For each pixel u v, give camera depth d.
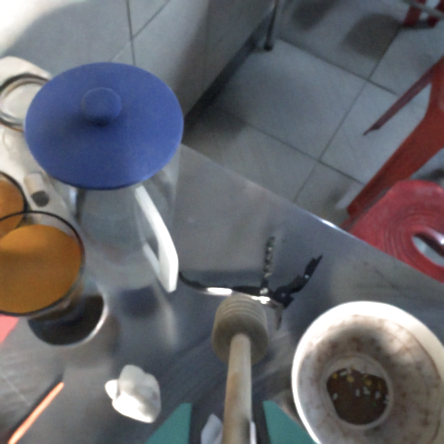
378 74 1.658
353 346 0.474
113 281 0.499
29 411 0.440
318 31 1.726
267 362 0.475
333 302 0.507
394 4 1.818
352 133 1.540
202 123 1.513
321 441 0.394
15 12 0.612
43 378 0.454
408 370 0.461
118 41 0.866
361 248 0.537
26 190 0.537
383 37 1.737
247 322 0.163
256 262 0.520
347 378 0.466
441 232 0.897
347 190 1.446
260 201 0.553
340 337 0.472
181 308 0.492
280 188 1.432
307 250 0.531
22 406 0.442
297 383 0.419
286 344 0.484
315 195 1.430
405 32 1.757
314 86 1.613
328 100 1.592
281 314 0.488
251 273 0.514
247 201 0.552
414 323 0.442
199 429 0.104
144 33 0.934
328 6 1.786
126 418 0.444
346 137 1.531
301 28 1.726
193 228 0.532
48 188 0.540
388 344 0.470
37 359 0.461
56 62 0.739
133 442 0.436
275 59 1.653
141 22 0.902
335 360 0.473
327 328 0.460
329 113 1.569
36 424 0.436
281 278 0.515
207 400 0.456
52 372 0.457
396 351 0.467
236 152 1.475
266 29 1.684
